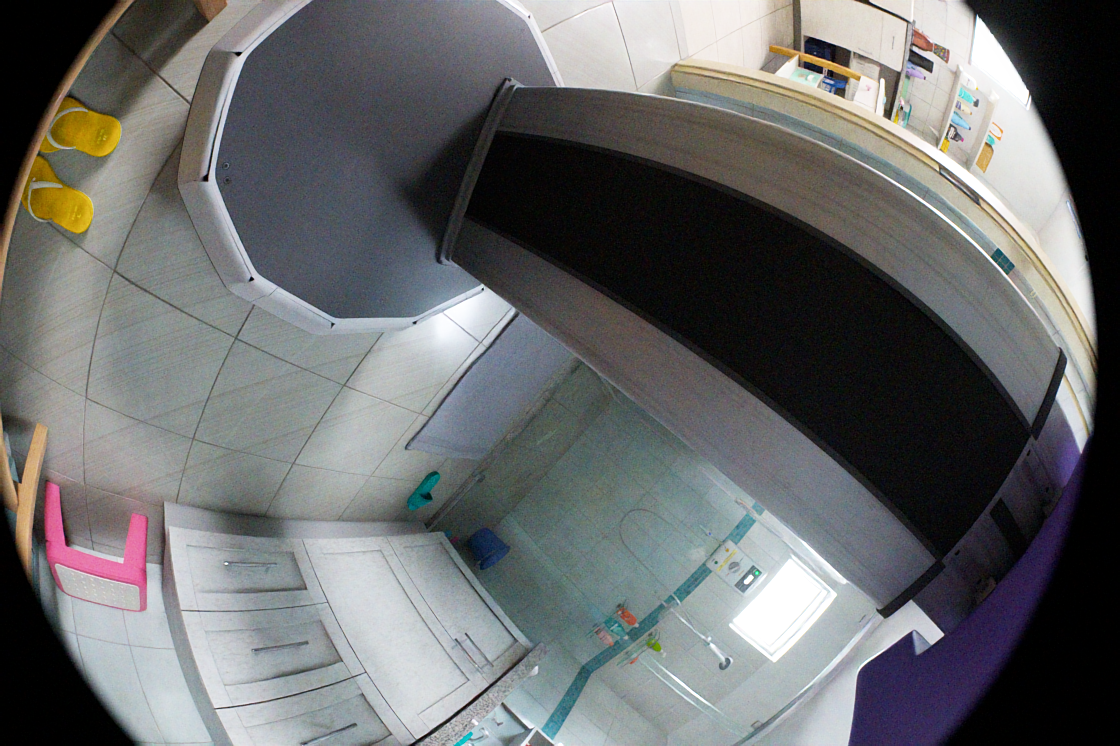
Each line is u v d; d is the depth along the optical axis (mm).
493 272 378
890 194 115
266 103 175
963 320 88
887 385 135
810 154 150
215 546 444
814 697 831
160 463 390
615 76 676
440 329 848
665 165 227
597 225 278
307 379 636
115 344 243
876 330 139
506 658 851
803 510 177
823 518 165
